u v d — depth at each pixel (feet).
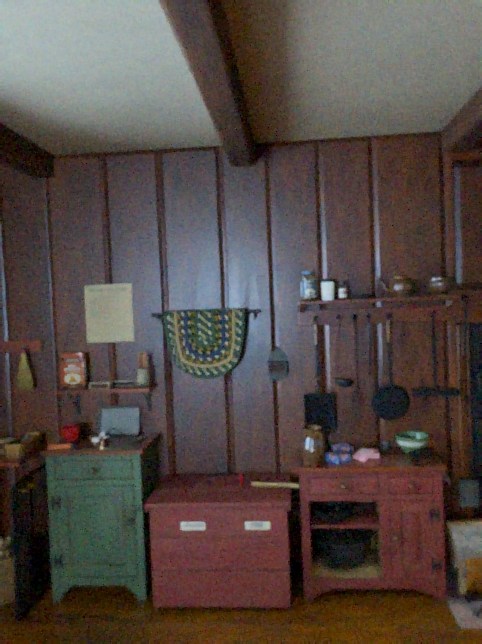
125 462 10.022
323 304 10.947
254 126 9.876
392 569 9.754
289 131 10.243
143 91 8.079
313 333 10.947
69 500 10.160
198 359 10.751
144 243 11.142
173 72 7.460
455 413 10.715
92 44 6.596
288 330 10.983
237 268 11.013
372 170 10.759
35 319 11.383
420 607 9.570
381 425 10.934
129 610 9.825
